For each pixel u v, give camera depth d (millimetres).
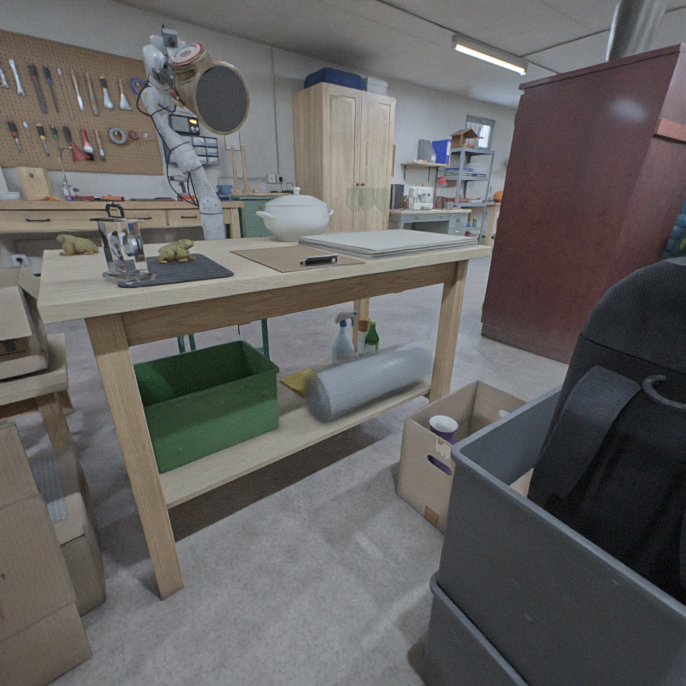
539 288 2219
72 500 900
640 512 444
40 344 1206
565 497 531
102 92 2925
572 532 415
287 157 4012
